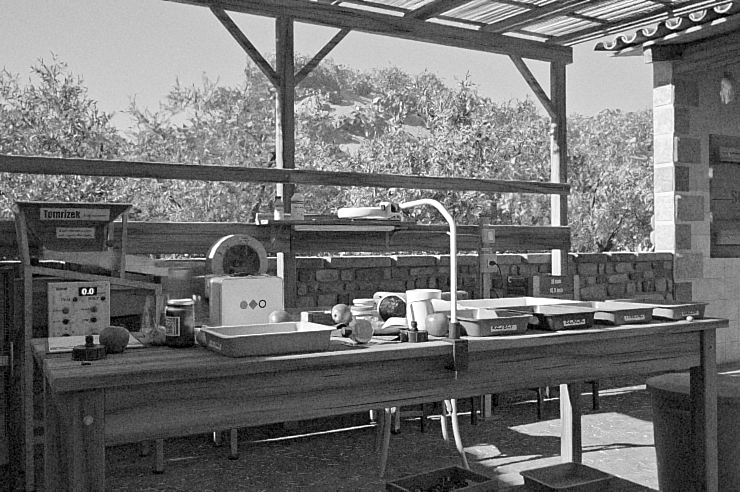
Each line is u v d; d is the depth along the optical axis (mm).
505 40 5197
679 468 2716
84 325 3275
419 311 1936
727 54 5809
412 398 1750
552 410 4784
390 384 1720
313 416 1620
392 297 2203
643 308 2146
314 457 3740
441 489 2277
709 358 2282
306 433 4243
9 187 15323
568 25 5354
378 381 1704
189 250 4024
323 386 1633
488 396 4571
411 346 1710
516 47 5247
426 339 1792
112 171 3825
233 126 12656
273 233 4266
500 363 1885
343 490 3233
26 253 3221
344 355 1616
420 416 4651
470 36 5042
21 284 3267
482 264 4523
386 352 1670
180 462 3685
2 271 3091
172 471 3531
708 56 5959
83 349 1534
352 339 1739
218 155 12326
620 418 4543
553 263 5485
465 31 5021
